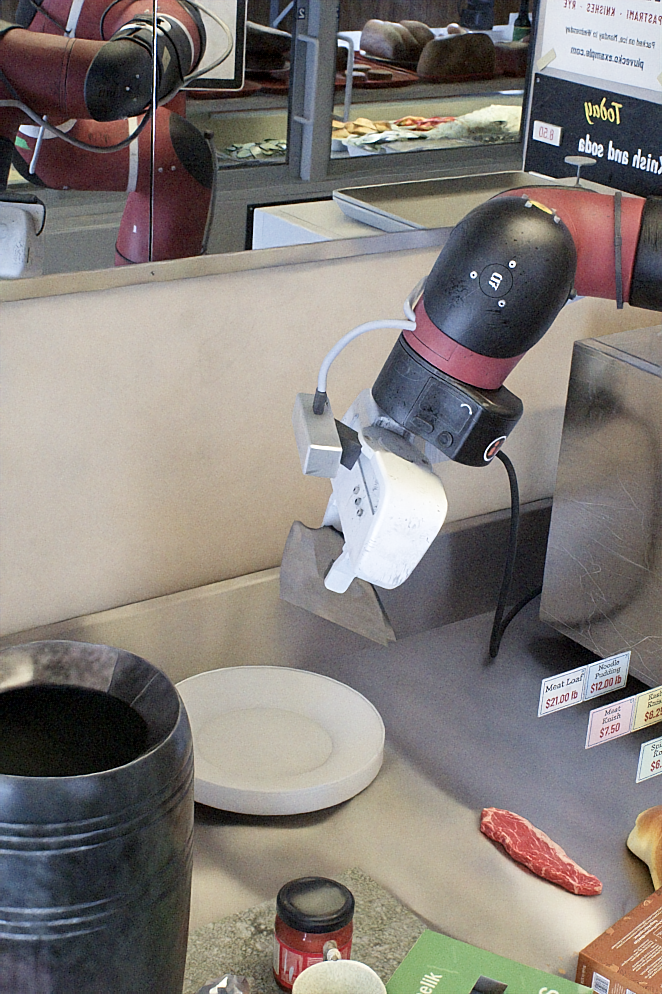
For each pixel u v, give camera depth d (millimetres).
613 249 1280
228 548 1710
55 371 1512
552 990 1233
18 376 1491
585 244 1283
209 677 1687
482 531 1896
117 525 1616
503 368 1193
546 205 1233
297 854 1494
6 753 1144
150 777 1002
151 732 1058
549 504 1953
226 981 1274
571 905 1452
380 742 1592
